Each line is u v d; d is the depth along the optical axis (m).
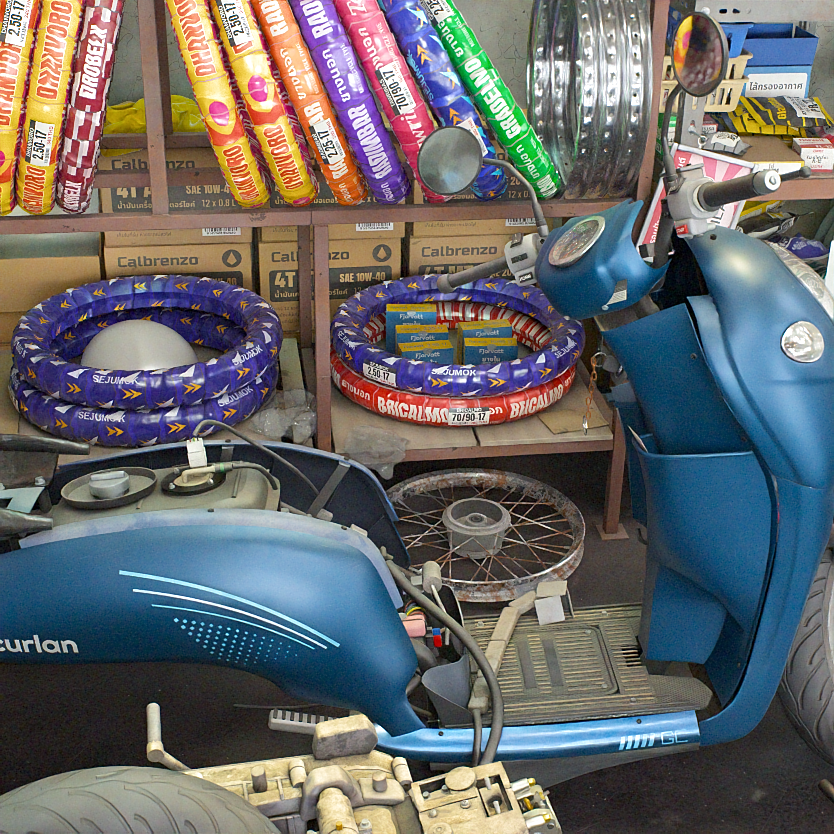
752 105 2.905
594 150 2.554
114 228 2.563
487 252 3.377
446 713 2.166
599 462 3.325
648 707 2.185
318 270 2.657
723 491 2.047
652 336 2.010
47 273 3.232
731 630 2.202
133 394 2.759
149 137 2.495
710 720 2.145
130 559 2.032
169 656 2.092
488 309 3.327
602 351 3.381
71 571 2.039
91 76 2.308
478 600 2.761
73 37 2.295
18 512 2.043
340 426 2.926
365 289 3.240
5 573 2.056
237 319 3.133
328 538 2.063
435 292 3.307
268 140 2.399
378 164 2.469
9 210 2.534
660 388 2.037
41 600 2.047
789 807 2.299
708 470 2.036
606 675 2.284
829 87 3.706
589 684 2.260
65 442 2.314
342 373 3.017
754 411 1.969
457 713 2.167
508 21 3.505
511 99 2.433
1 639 2.082
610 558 2.955
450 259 3.370
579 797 2.311
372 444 2.859
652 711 2.174
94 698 2.516
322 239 2.630
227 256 3.289
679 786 2.339
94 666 2.598
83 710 2.486
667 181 1.996
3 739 2.413
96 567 2.035
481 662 2.201
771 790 2.334
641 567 2.926
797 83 2.999
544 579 2.812
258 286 3.413
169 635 2.059
